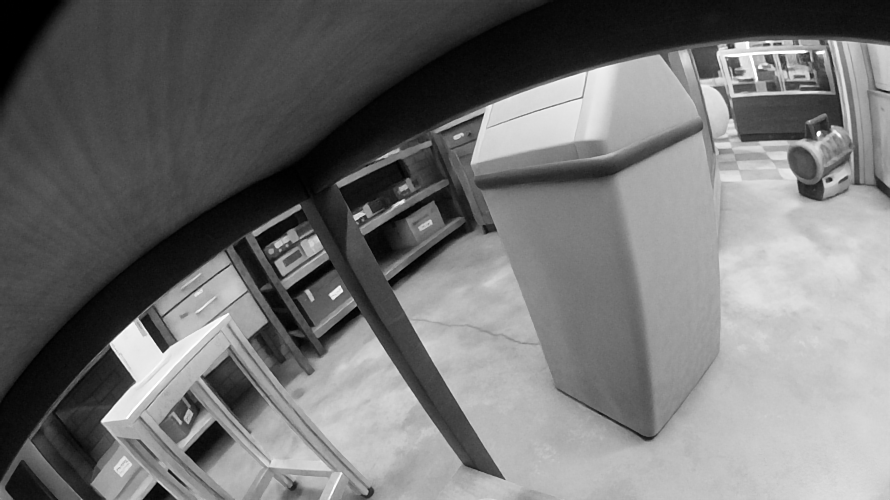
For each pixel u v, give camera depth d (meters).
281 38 0.076
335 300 1.986
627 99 0.420
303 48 0.092
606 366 0.713
